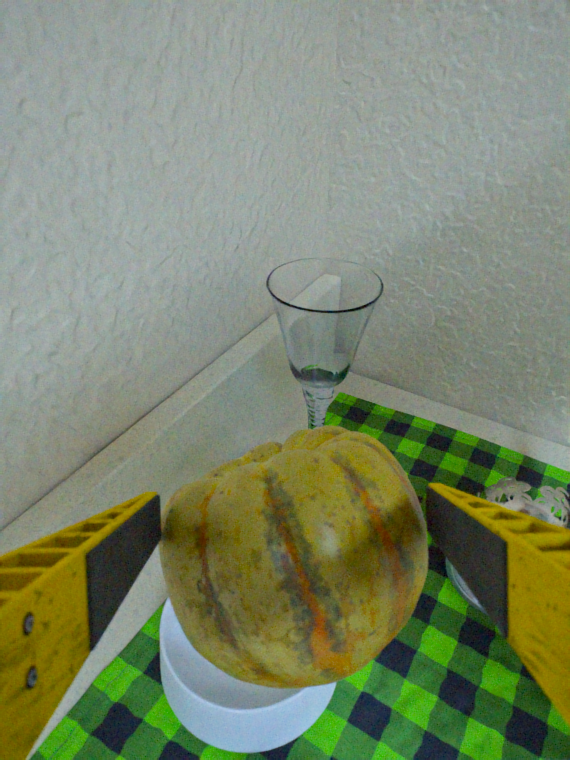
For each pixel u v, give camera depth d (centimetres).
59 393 28.3
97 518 14.6
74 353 28.4
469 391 50.5
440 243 44.8
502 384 48.3
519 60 35.7
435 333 49.3
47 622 9.7
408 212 44.9
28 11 20.8
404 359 52.5
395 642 33.3
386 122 42.1
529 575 10.5
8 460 26.8
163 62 27.3
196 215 33.4
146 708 30.0
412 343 51.1
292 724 27.6
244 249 39.2
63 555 11.5
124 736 28.9
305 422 49.9
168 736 28.9
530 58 35.3
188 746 28.5
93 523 14.1
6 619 8.3
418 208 44.3
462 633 33.8
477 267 44.2
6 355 24.9
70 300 27.1
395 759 28.3
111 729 29.2
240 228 37.9
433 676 31.7
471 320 46.8
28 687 8.9
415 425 49.6
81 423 30.4
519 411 48.8
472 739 29.0
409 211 44.8
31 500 29.0
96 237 27.2
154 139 28.5
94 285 28.1
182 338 36.1
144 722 29.4
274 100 36.6
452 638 33.6
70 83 23.3
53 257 25.4
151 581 36.6
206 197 33.7
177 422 34.8
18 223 23.3
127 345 31.7
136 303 31.2
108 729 29.2
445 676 31.7
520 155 38.5
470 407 51.3
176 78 28.4
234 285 39.5
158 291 32.6
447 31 36.9
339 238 49.5
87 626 11.6
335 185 47.1
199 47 29.1
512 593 11.4
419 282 47.6
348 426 49.4
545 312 43.1
